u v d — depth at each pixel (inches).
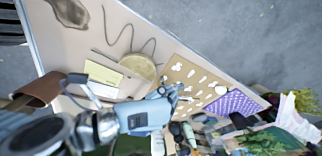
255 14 31.53
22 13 8.43
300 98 43.89
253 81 55.48
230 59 43.50
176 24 32.02
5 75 41.37
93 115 5.45
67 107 15.25
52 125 4.18
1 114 4.69
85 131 4.53
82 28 8.22
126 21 8.12
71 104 14.76
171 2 27.90
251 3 29.37
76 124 4.64
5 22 9.39
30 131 3.83
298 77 55.70
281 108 29.70
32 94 8.19
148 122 6.40
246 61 44.92
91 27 8.25
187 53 10.63
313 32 37.21
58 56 9.87
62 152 3.95
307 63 48.44
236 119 20.27
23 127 3.99
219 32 34.80
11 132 3.76
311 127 47.04
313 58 46.41
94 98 5.68
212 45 38.15
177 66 11.74
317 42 40.41
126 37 9.02
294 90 39.83
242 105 19.73
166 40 9.47
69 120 4.60
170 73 12.45
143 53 10.27
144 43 9.53
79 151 4.93
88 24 8.08
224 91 13.87
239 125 19.47
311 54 44.63
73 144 4.41
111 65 11.05
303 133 44.55
